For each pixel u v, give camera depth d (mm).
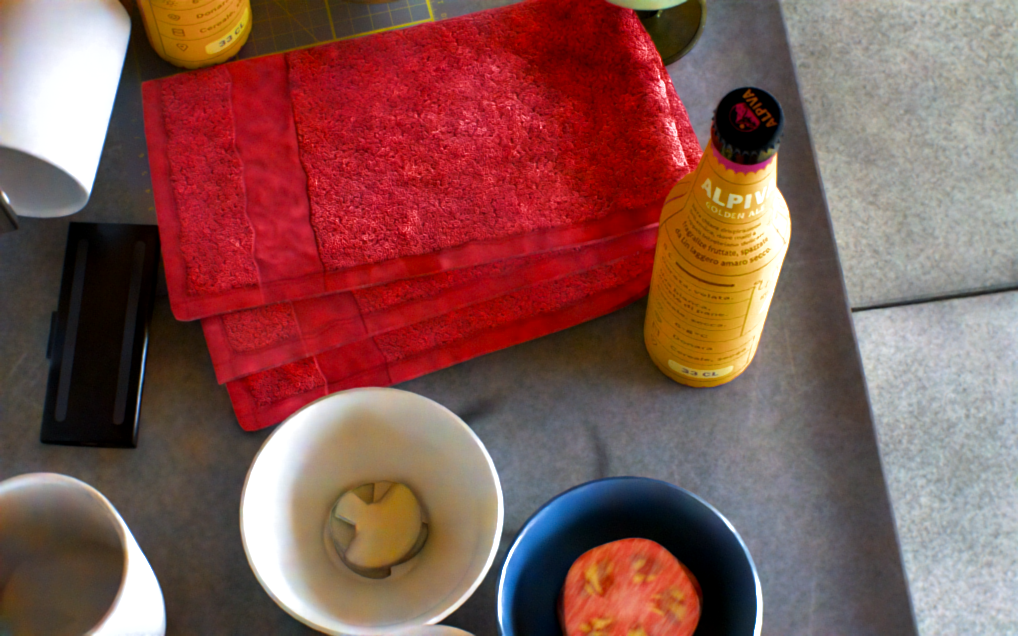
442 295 993
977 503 1924
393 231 998
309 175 1009
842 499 967
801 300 1005
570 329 1000
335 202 1003
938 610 1887
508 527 963
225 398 987
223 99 1025
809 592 951
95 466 975
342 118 1020
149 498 969
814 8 2121
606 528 947
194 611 949
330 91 1026
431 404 942
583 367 992
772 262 867
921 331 1988
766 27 1061
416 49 1034
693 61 1053
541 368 992
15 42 969
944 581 1897
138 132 1036
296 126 1019
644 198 998
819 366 992
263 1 1064
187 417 984
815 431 980
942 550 1908
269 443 936
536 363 993
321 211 1001
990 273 2011
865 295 2002
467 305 994
